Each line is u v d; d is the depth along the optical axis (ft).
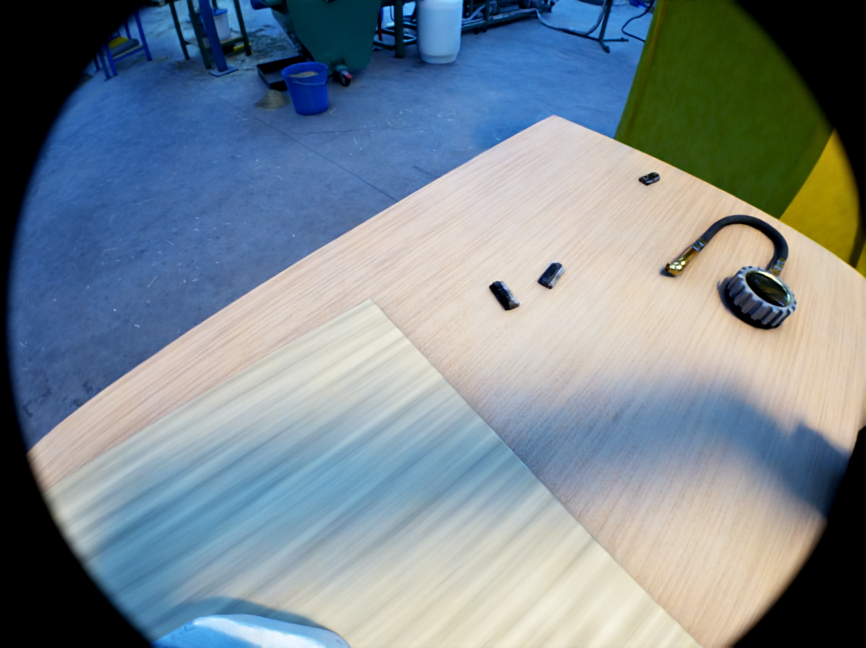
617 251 1.450
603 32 12.254
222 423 0.945
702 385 1.100
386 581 0.751
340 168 6.724
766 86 2.059
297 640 0.566
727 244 1.512
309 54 8.602
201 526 0.793
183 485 0.845
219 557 0.757
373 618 0.708
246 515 0.815
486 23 12.278
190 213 5.896
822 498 0.875
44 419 3.662
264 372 1.040
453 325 1.211
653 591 0.773
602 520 0.871
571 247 1.454
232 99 8.645
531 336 1.194
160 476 0.852
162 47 12.069
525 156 1.855
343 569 0.761
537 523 0.829
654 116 3.430
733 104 2.399
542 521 0.832
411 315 1.230
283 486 0.860
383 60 10.276
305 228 5.699
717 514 0.873
